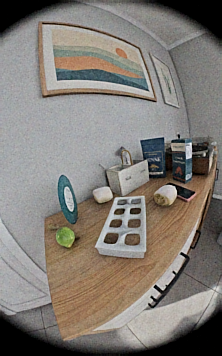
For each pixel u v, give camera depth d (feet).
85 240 0.872
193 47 1.824
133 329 0.834
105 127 1.720
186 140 1.156
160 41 2.340
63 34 0.884
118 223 1.009
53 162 1.369
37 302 1.277
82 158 1.592
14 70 0.762
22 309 1.006
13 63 0.708
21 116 1.021
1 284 0.862
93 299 0.379
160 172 1.714
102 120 1.670
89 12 0.875
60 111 1.295
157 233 0.759
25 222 1.218
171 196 0.938
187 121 3.896
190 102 3.438
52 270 0.581
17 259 1.131
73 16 0.789
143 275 0.474
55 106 1.242
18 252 1.115
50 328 0.791
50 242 0.883
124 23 1.414
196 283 1.289
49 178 1.367
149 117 2.300
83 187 1.666
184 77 3.045
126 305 0.323
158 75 2.287
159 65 2.352
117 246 0.652
